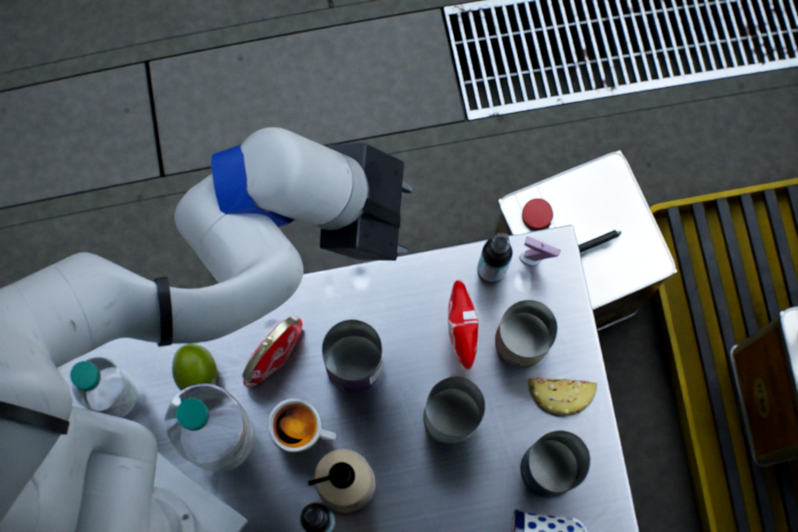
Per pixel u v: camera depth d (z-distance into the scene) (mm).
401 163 1375
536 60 2988
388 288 1719
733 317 2578
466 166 2658
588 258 2259
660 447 2532
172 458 1665
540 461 1667
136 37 2717
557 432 1579
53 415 1056
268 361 1627
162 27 2722
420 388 1689
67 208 2630
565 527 1579
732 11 3038
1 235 2615
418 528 1648
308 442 1625
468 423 1678
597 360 1700
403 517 1651
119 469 1343
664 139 2677
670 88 2703
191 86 2693
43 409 1046
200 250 1206
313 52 2712
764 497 2421
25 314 1088
